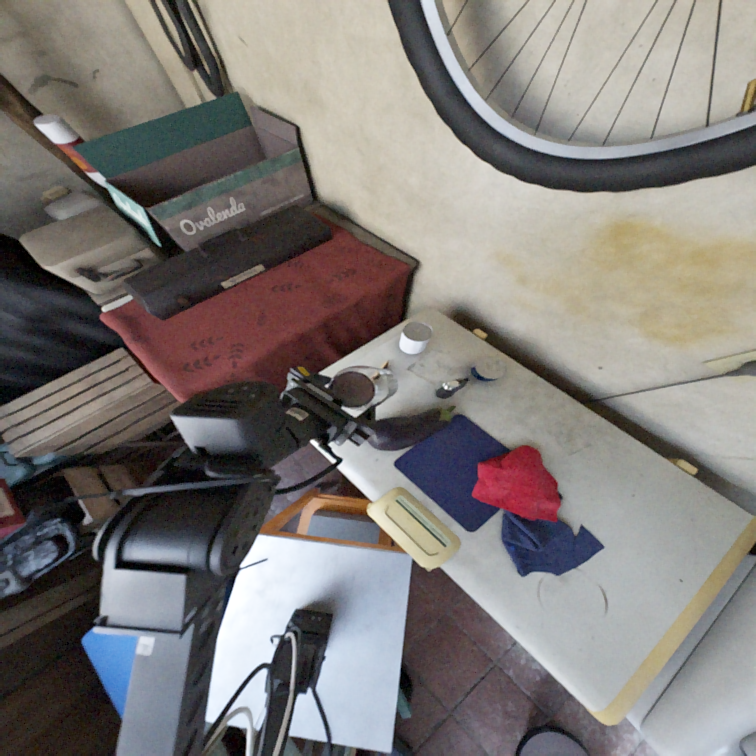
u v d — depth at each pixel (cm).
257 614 62.7
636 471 64.0
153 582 14.2
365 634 61.1
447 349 77.9
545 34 34.1
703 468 73.5
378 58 49.3
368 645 60.3
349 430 28.9
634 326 55.7
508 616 53.4
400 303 105.6
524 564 56.0
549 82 37.1
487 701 109.8
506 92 41.0
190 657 15.2
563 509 60.7
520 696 110.3
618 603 53.8
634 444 66.6
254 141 88.9
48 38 81.8
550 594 54.6
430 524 59.3
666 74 30.5
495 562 56.9
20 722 78.2
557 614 53.3
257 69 71.1
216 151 84.6
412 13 31.5
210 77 79.5
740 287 40.1
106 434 99.2
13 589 81.1
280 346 76.3
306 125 74.8
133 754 14.5
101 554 15.0
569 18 32.0
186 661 15.0
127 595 14.3
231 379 75.7
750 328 43.1
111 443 105.9
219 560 14.5
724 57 27.5
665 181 31.1
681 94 30.8
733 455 63.7
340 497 123.1
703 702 48.2
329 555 67.4
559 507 59.1
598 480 63.2
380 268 85.3
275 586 64.9
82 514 102.1
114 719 90.6
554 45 34.3
